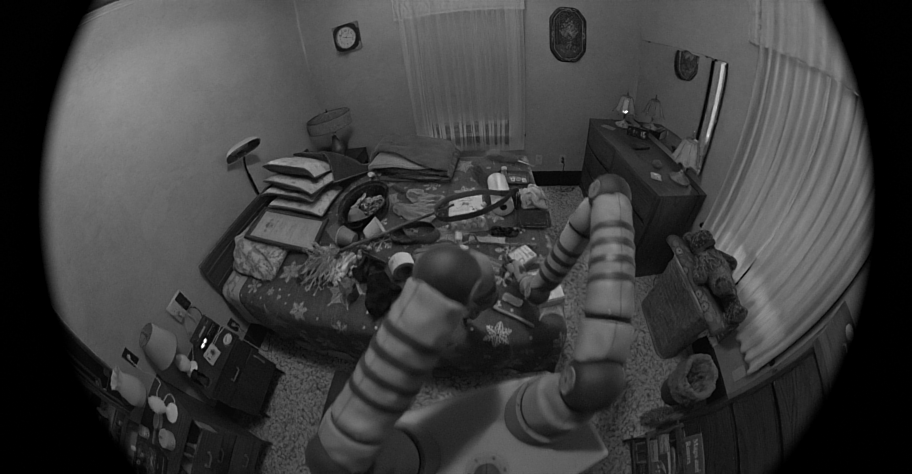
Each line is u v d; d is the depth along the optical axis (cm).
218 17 91.1
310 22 180.2
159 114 68.9
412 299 32.0
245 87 137.2
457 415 45.3
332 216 161.7
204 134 107.1
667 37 123.3
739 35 55.6
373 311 97.8
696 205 118.0
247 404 82.0
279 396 112.2
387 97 229.6
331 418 25.5
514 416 40.3
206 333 84.6
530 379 47.7
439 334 30.5
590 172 222.4
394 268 109.4
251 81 142.0
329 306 105.3
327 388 122.8
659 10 119.6
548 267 65.6
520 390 45.0
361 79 218.8
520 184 167.5
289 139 197.5
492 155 196.3
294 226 144.5
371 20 182.4
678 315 100.8
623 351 31.8
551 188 270.9
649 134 181.4
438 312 30.9
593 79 197.1
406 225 137.4
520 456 35.5
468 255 35.4
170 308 72.1
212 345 81.1
